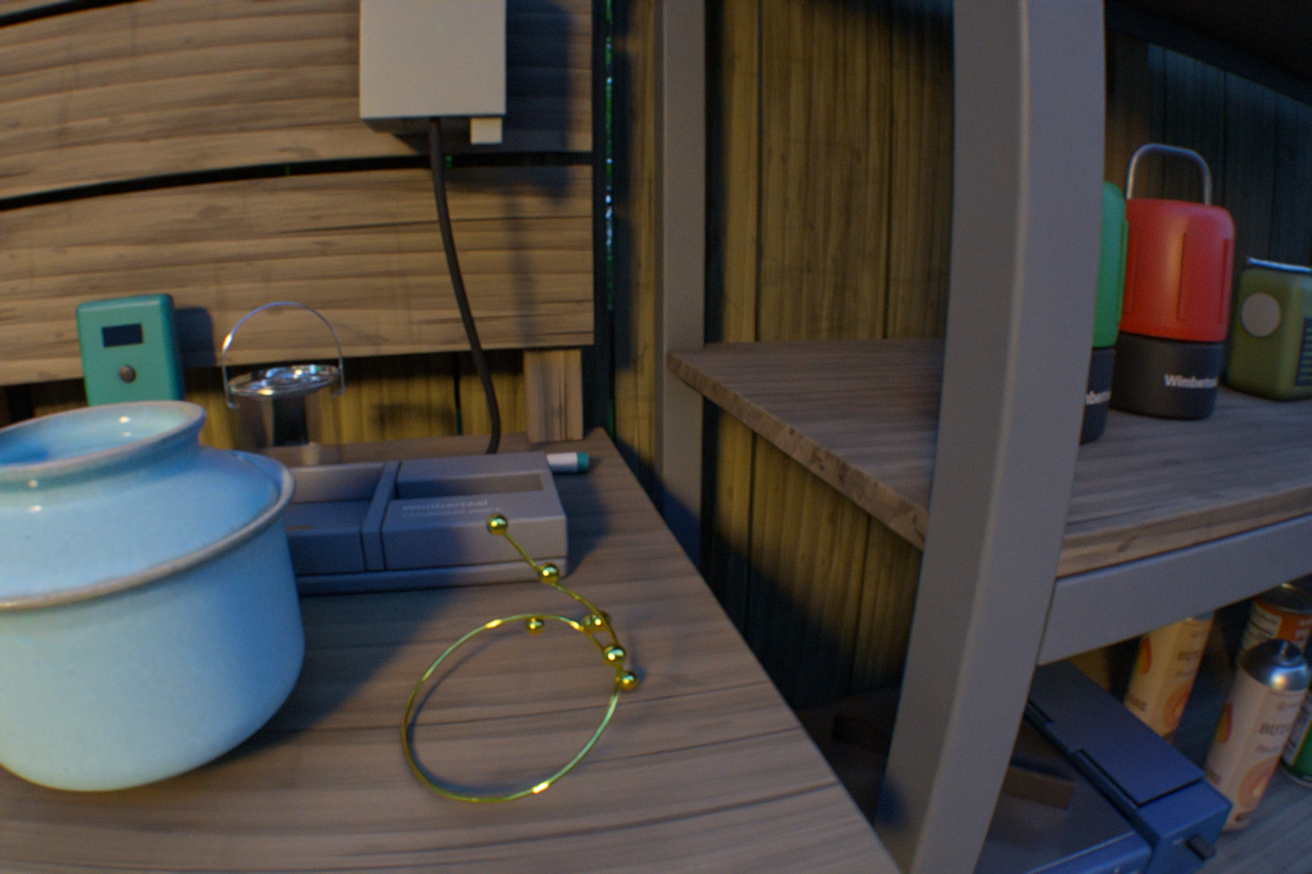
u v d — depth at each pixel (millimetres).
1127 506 240
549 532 339
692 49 531
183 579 170
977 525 211
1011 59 175
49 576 149
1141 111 677
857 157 682
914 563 823
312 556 316
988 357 202
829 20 639
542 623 264
